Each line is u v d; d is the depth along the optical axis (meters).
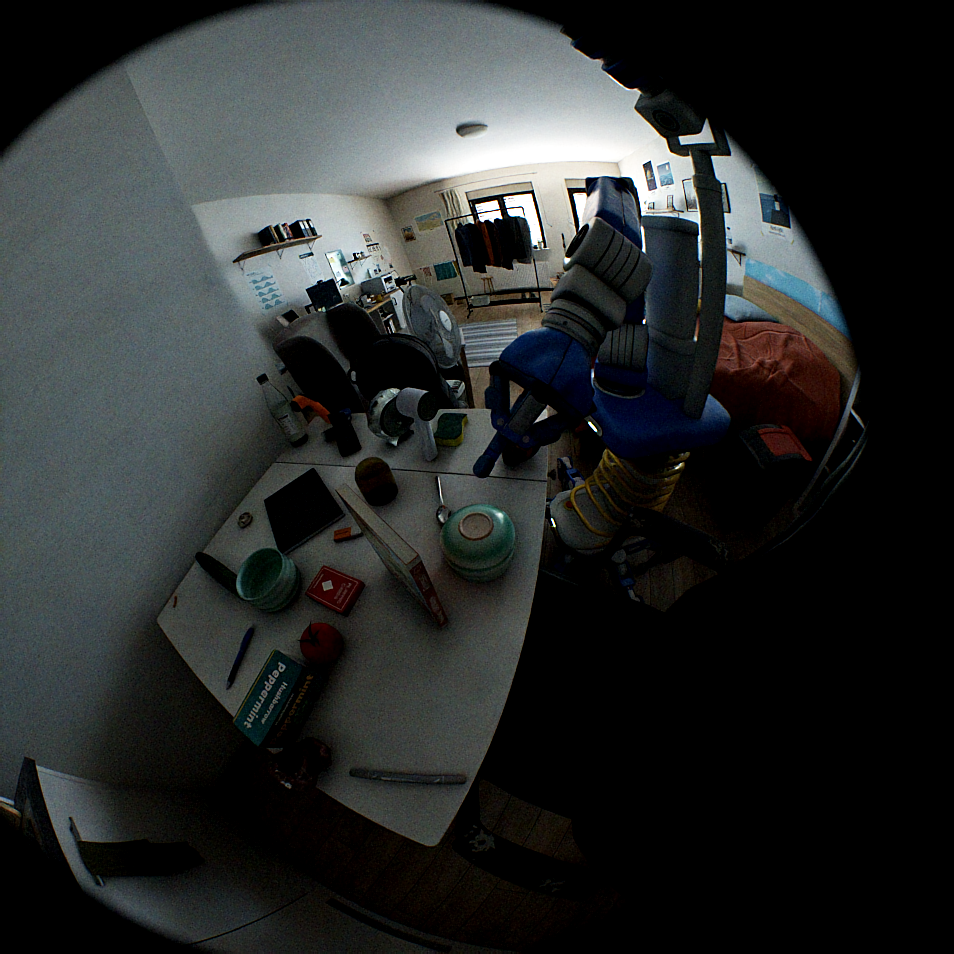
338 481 0.707
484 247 2.941
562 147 1.433
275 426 0.940
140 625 0.561
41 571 0.344
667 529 0.328
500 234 2.748
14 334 0.226
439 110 0.941
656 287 0.312
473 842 0.151
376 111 0.912
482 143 1.641
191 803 0.481
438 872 0.321
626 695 0.318
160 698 0.573
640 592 0.765
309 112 0.772
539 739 0.342
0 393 0.233
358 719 0.312
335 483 0.706
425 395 0.508
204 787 0.611
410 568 0.242
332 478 0.725
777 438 0.342
